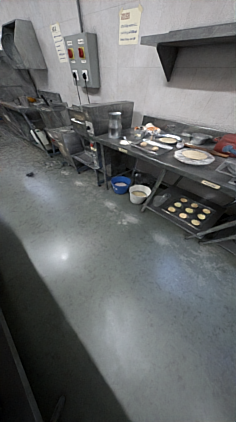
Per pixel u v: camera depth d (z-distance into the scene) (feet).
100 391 2.119
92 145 3.917
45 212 4.758
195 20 2.161
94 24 3.153
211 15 2.032
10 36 4.828
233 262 3.598
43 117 5.321
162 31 2.493
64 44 4.056
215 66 2.361
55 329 2.617
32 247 3.815
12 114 6.929
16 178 6.210
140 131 3.042
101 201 5.202
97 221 4.508
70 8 3.255
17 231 4.183
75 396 2.083
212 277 3.326
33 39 4.563
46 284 3.163
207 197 4.506
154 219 4.606
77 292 3.058
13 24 4.481
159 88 3.184
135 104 3.883
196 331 2.627
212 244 3.967
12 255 3.643
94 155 4.375
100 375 2.230
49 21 3.857
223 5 1.911
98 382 2.180
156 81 3.124
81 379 2.198
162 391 2.127
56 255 3.661
